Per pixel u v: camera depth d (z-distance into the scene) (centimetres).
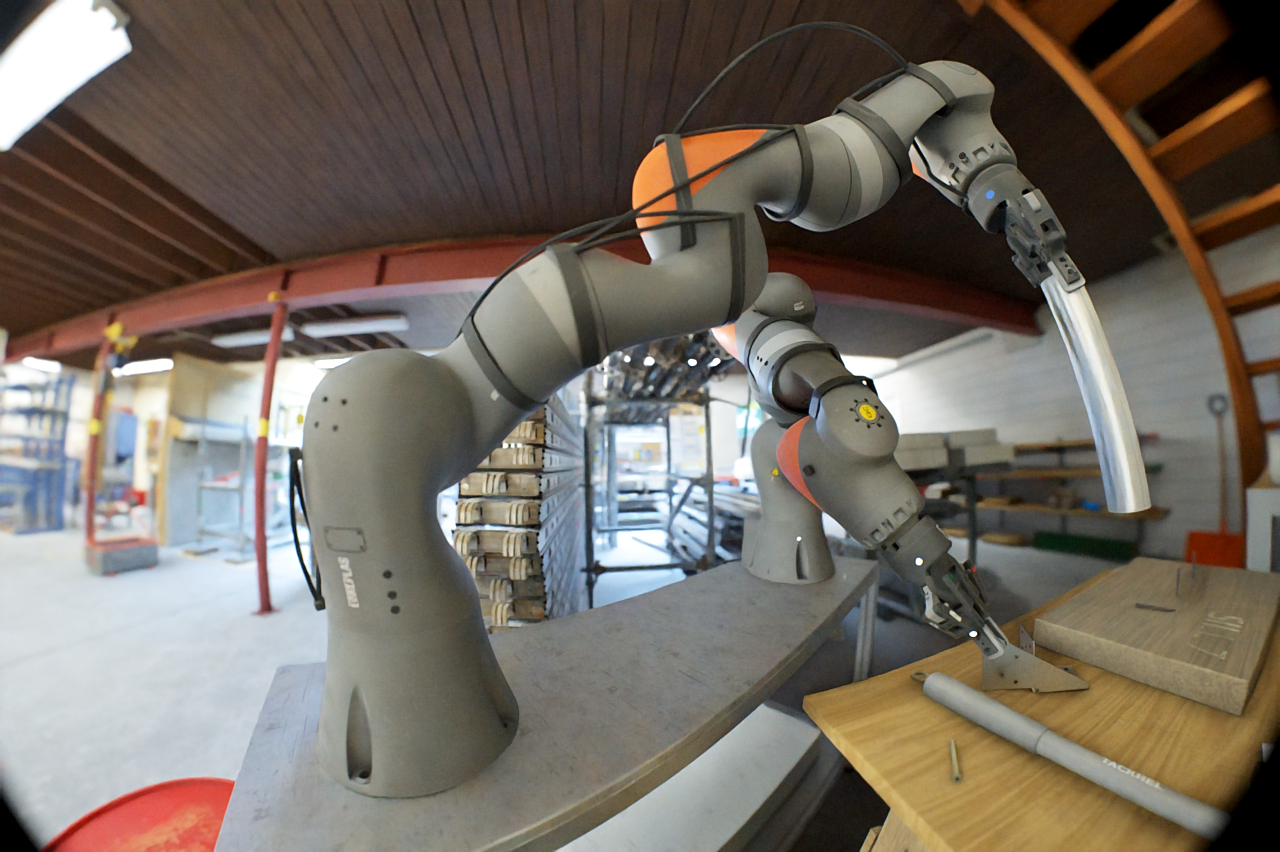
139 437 392.2
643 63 94.6
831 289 215.3
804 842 54.5
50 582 87.4
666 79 101.0
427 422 29.3
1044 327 228.4
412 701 24.4
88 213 84.0
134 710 53.4
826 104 103.5
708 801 55.9
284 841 12.4
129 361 295.5
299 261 184.5
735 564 98.5
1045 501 228.8
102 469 163.1
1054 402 223.3
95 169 70.3
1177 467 114.8
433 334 349.7
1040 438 238.2
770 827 52.5
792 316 63.9
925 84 24.7
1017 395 264.1
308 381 636.5
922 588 29.6
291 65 69.9
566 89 104.5
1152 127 58.0
